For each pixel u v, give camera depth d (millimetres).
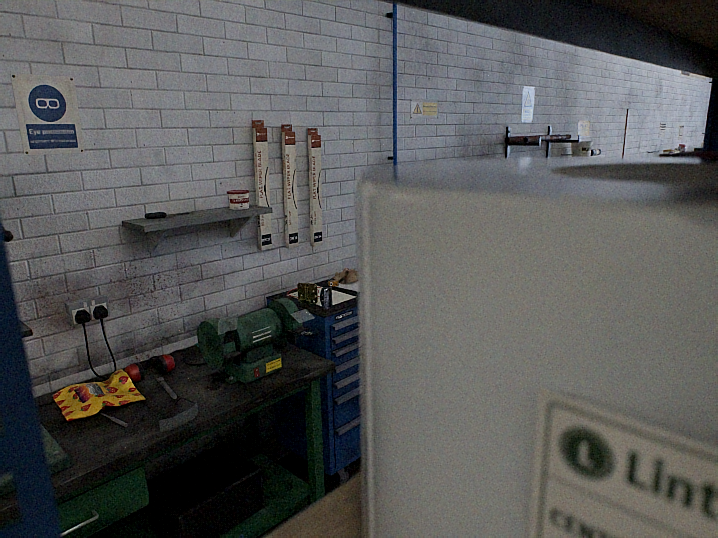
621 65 5705
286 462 2932
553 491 152
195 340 2451
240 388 1999
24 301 1914
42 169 1889
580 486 146
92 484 1589
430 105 3429
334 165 2906
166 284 2302
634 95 6143
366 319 215
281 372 2125
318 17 2666
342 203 2997
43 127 1868
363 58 2936
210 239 2423
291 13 2546
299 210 2778
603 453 139
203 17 2231
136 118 2097
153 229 2014
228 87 2367
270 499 2343
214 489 2410
